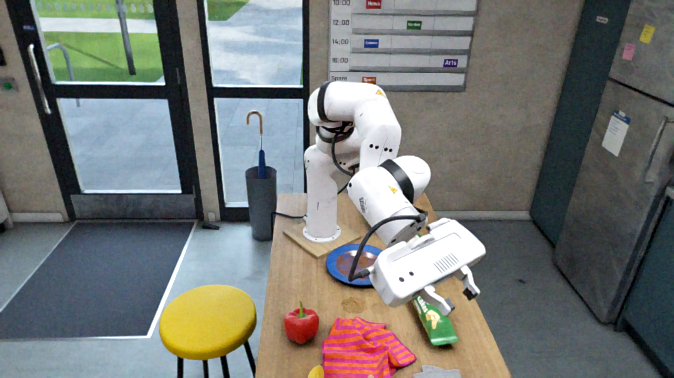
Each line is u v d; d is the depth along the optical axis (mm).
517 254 3167
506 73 3033
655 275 2241
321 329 1143
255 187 3019
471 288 689
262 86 3022
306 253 1426
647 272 2294
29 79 2909
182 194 3350
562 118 3069
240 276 2884
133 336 2416
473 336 1134
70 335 2412
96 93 2973
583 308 2697
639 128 2241
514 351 2392
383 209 728
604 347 2432
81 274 2858
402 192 772
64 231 3286
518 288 2845
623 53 2355
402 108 3114
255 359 2306
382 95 967
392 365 1029
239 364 2276
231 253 3098
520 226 3495
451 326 1091
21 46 2814
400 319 1180
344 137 1232
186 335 1485
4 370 2210
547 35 2929
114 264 2955
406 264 681
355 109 959
